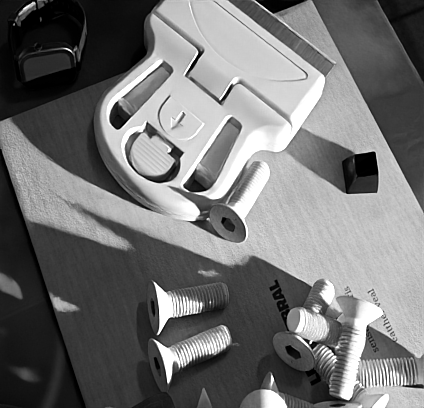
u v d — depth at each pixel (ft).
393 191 1.577
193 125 1.544
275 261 1.503
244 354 1.430
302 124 1.623
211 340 1.392
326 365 1.389
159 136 1.541
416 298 1.493
